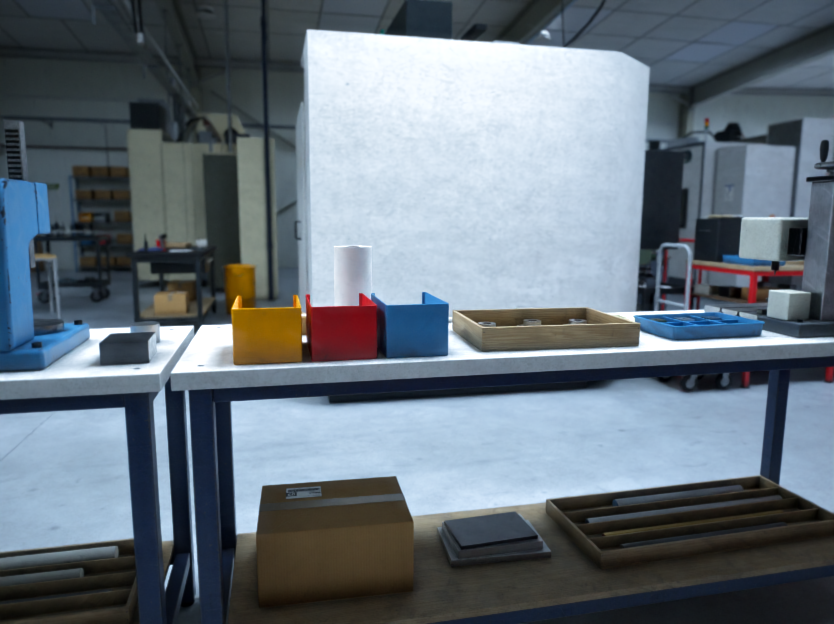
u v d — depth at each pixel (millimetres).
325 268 3836
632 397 4237
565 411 3924
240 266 7578
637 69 4302
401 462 3094
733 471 3003
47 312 7778
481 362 1477
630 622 1876
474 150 3937
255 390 1403
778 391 2318
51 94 13216
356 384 1453
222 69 13890
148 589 1409
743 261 4485
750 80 14110
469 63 3851
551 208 4108
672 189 5393
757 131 17115
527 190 4053
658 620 1885
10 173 1457
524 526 1925
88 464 3042
